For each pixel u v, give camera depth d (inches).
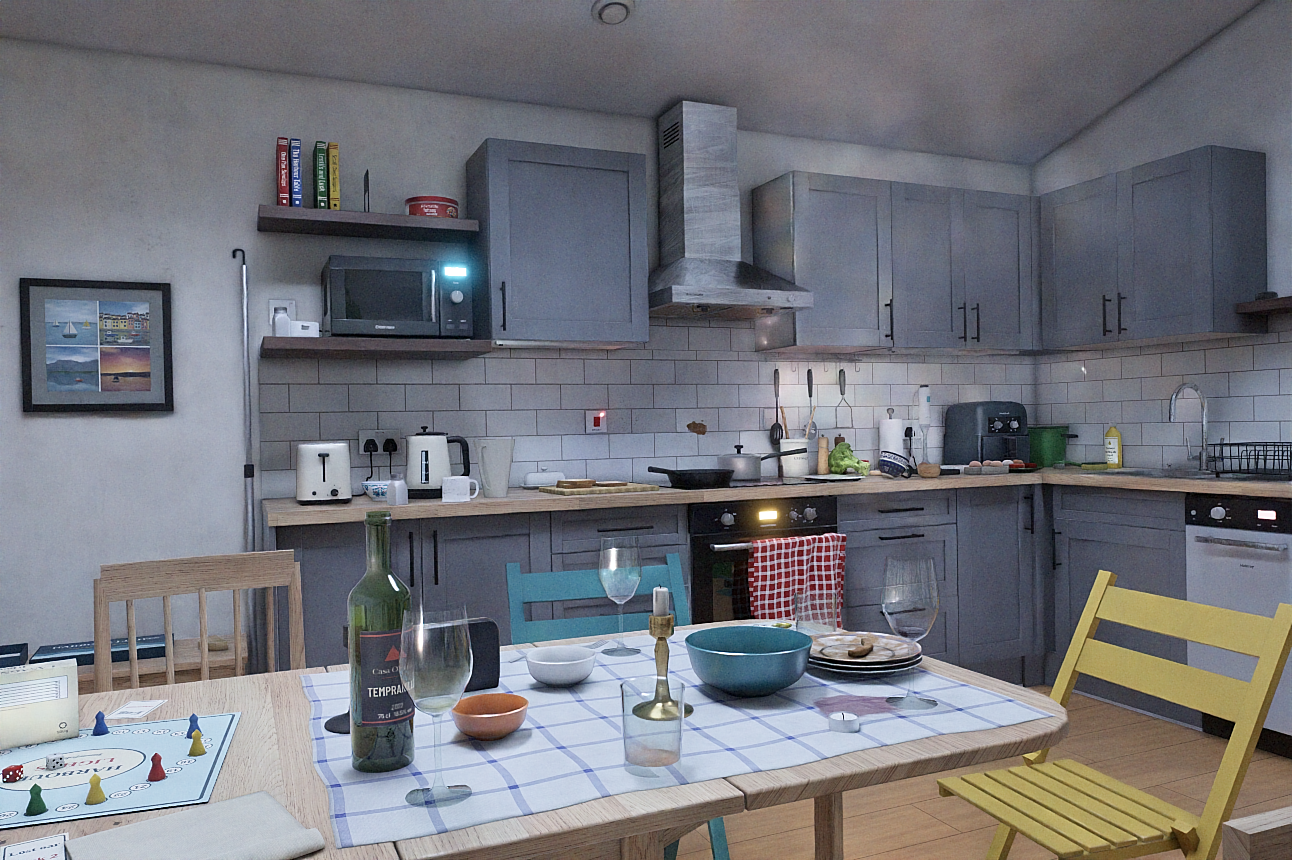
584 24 128.23
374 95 134.63
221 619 126.70
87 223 120.34
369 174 134.37
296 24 121.05
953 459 172.22
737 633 58.61
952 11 135.85
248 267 127.98
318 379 131.26
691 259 143.36
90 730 49.78
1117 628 143.08
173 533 124.36
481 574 118.06
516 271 129.96
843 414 166.72
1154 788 113.12
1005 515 152.78
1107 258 154.41
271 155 129.13
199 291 125.56
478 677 55.99
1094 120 171.06
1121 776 117.10
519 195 130.11
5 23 114.41
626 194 136.55
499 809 38.42
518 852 35.77
